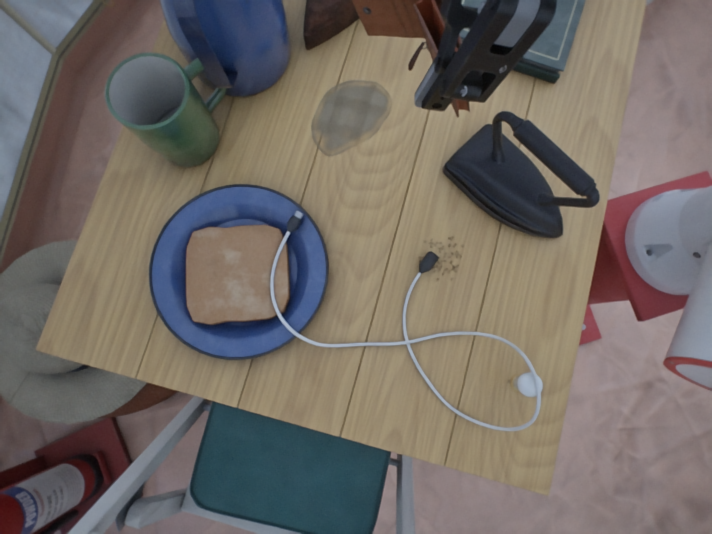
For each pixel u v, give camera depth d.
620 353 1.135
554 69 0.473
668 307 0.531
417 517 1.065
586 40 0.493
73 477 0.941
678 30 1.280
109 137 1.199
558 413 0.430
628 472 1.091
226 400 0.426
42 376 0.758
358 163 0.466
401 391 0.431
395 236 0.455
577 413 1.110
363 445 0.629
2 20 0.952
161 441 0.572
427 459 0.421
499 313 0.444
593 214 0.462
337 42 0.487
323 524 0.613
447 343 0.439
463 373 0.434
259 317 0.419
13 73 1.003
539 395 0.365
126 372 0.429
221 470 0.621
